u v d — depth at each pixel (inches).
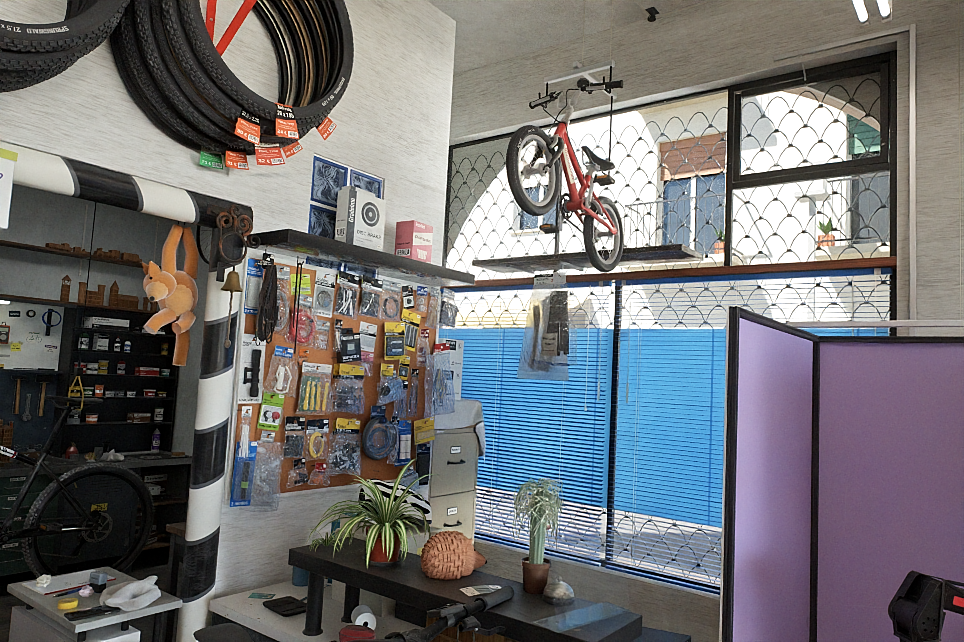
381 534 78.77
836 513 88.84
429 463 131.80
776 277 118.71
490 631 63.72
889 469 85.73
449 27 141.66
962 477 81.13
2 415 196.02
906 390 85.47
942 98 105.67
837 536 88.51
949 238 103.31
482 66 163.27
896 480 85.16
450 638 81.52
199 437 96.75
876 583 85.37
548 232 113.77
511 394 153.38
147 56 81.79
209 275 99.24
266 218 105.80
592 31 144.53
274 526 106.46
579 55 146.89
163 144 92.84
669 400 131.13
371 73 123.86
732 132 128.41
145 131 90.90
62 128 82.83
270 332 102.07
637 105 141.00
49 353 206.51
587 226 112.72
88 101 85.23
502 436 153.72
